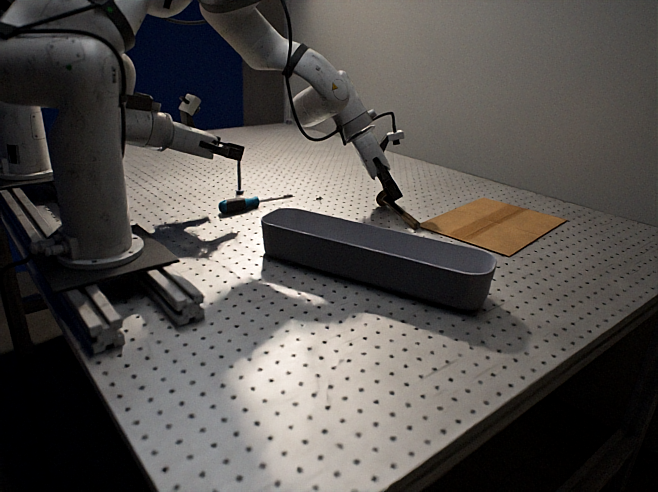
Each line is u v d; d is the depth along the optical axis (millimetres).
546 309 773
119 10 713
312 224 939
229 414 539
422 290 767
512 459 1434
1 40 649
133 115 907
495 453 1452
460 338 690
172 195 1204
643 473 1406
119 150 727
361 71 1743
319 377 602
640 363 1439
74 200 706
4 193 1047
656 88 1073
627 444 1191
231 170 1426
